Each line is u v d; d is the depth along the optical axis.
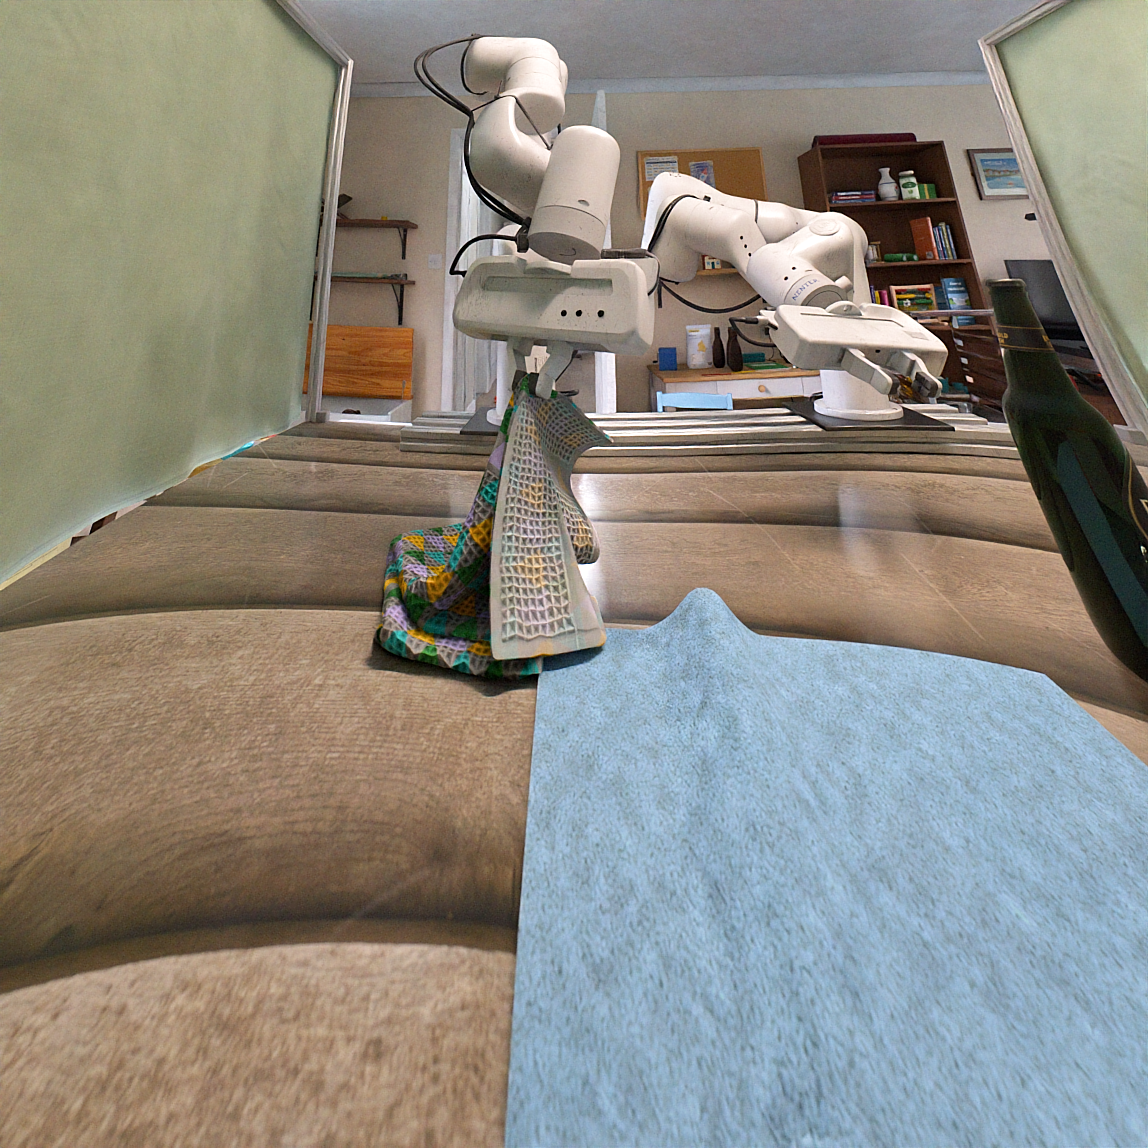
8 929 0.250
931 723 0.305
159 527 0.510
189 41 0.699
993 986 0.226
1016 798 0.281
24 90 0.468
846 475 0.630
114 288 0.554
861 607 0.389
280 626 0.367
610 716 0.290
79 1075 0.215
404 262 3.322
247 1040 0.211
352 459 0.714
